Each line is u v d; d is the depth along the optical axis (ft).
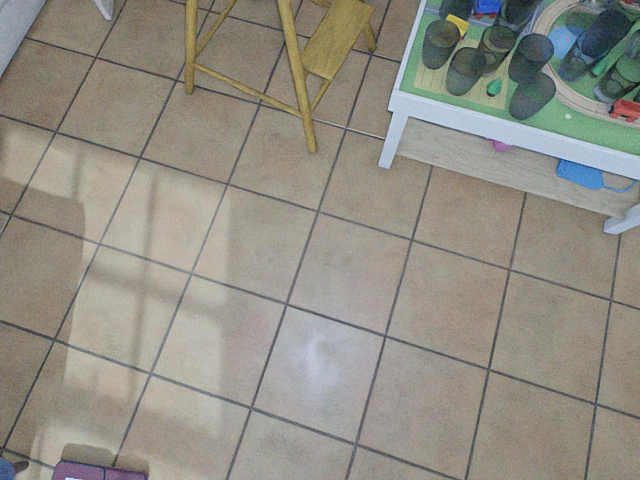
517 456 4.408
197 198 5.153
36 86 5.562
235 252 4.977
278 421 4.498
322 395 4.565
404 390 4.577
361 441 4.447
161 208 5.120
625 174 3.805
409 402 4.546
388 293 4.850
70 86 5.561
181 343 4.708
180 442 4.447
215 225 5.063
